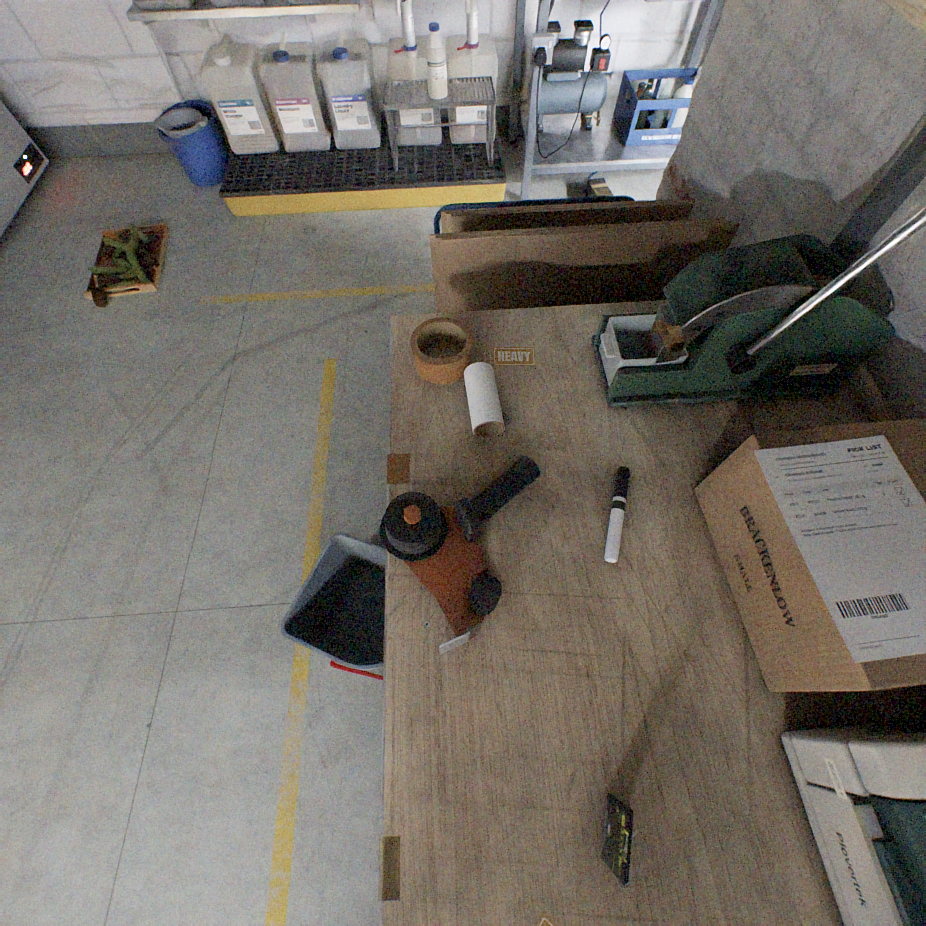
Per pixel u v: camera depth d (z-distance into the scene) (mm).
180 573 1480
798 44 797
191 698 1309
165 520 1568
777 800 464
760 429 673
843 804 404
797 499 457
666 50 2384
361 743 1253
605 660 527
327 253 2216
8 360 1914
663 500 621
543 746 487
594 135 2329
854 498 456
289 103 2200
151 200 2431
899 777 362
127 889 1113
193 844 1153
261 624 1403
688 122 1165
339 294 2081
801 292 510
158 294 2093
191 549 1518
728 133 1004
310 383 1842
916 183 592
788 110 829
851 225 664
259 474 1648
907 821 351
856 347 612
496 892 432
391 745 489
